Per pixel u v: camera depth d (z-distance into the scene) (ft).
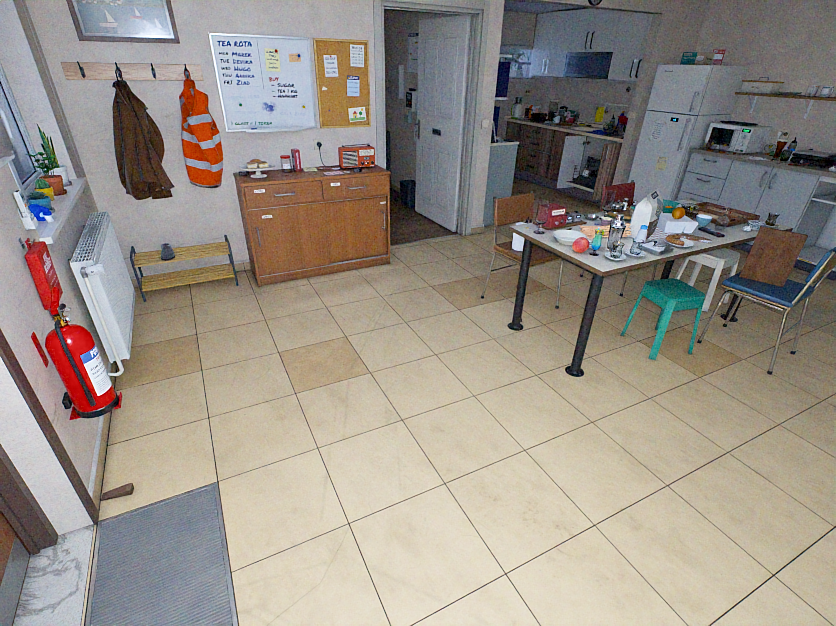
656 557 5.673
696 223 9.200
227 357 9.220
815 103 14.218
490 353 9.583
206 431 7.388
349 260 13.081
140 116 9.943
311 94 11.635
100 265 7.162
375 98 12.450
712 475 6.844
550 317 11.019
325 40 11.193
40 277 5.713
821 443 7.491
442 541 5.791
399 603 5.115
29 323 5.360
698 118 15.581
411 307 11.293
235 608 5.032
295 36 10.918
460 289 12.261
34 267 5.635
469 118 14.198
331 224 12.310
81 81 9.523
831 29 13.516
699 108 15.370
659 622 5.007
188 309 10.926
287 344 9.693
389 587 5.268
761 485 6.700
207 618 4.930
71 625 4.837
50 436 5.092
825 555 5.751
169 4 9.548
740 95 16.028
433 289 12.221
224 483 6.495
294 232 11.858
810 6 13.831
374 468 6.801
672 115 16.103
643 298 12.055
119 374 8.096
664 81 16.100
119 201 10.834
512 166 16.378
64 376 5.561
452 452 7.118
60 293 6.240
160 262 10.968
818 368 9.394
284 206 11.409
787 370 9.304
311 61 11.272
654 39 16.019
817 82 14.066
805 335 10.562
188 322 10.393
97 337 8.103
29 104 8.543
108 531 5.799
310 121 11.927
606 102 20.986
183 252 11.550
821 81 13.976
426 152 16.666
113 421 7.535
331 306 11.241
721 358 9.633
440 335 10.167
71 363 5.420
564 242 8.531
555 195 21.424
